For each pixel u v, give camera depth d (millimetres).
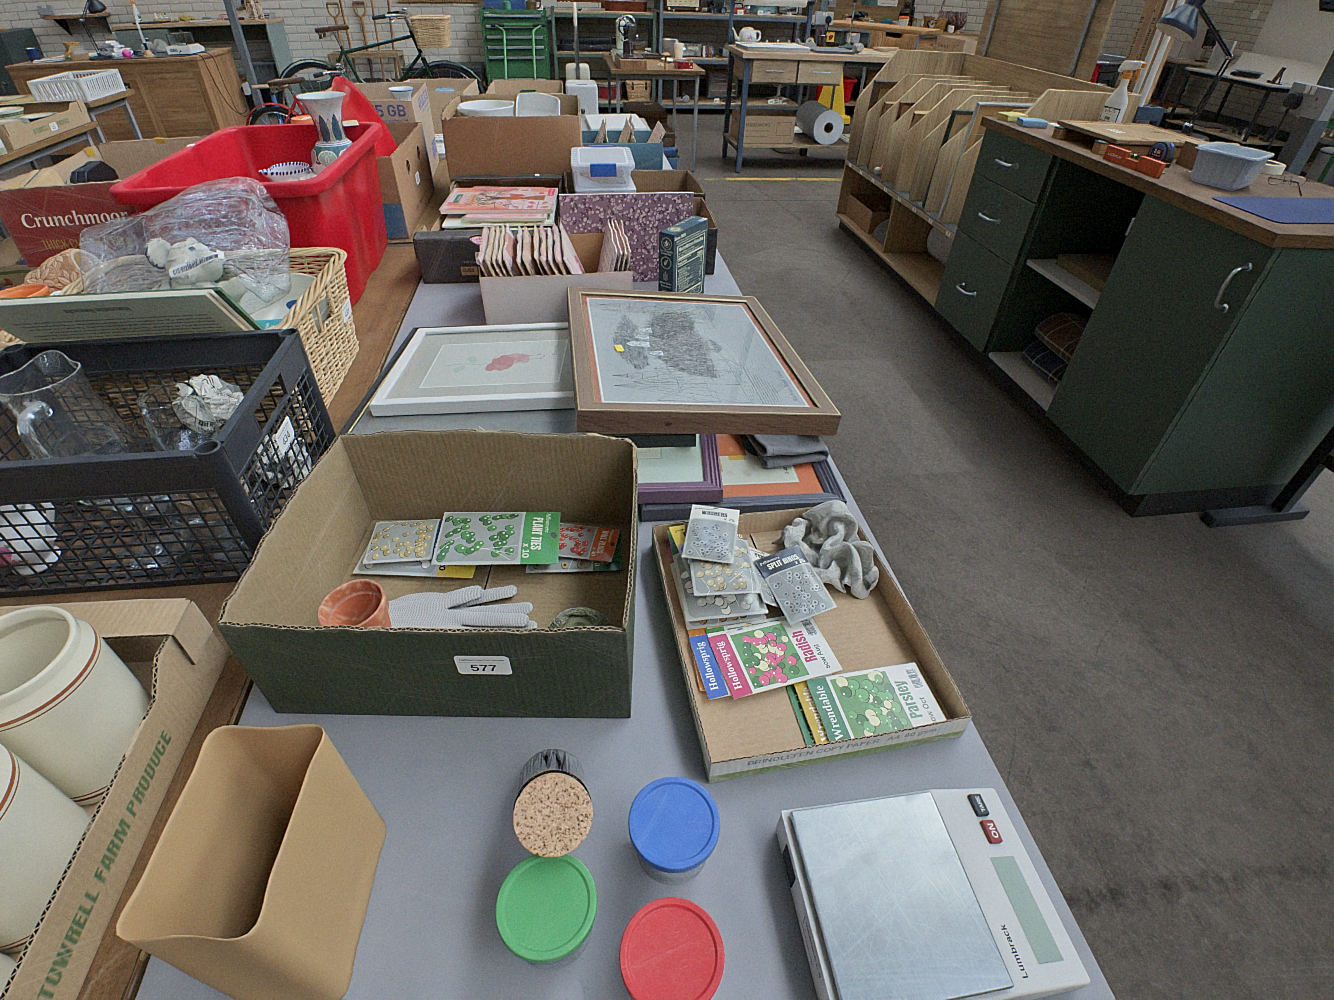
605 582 791
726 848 561
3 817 424
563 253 1310
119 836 511
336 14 6524
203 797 435
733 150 5807
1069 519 1981
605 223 1422
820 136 5143
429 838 559
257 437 745
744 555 757
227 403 852
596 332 1094
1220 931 1107
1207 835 1241
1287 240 1409
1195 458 1856
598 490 838
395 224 1708
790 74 4715
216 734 452
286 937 388
